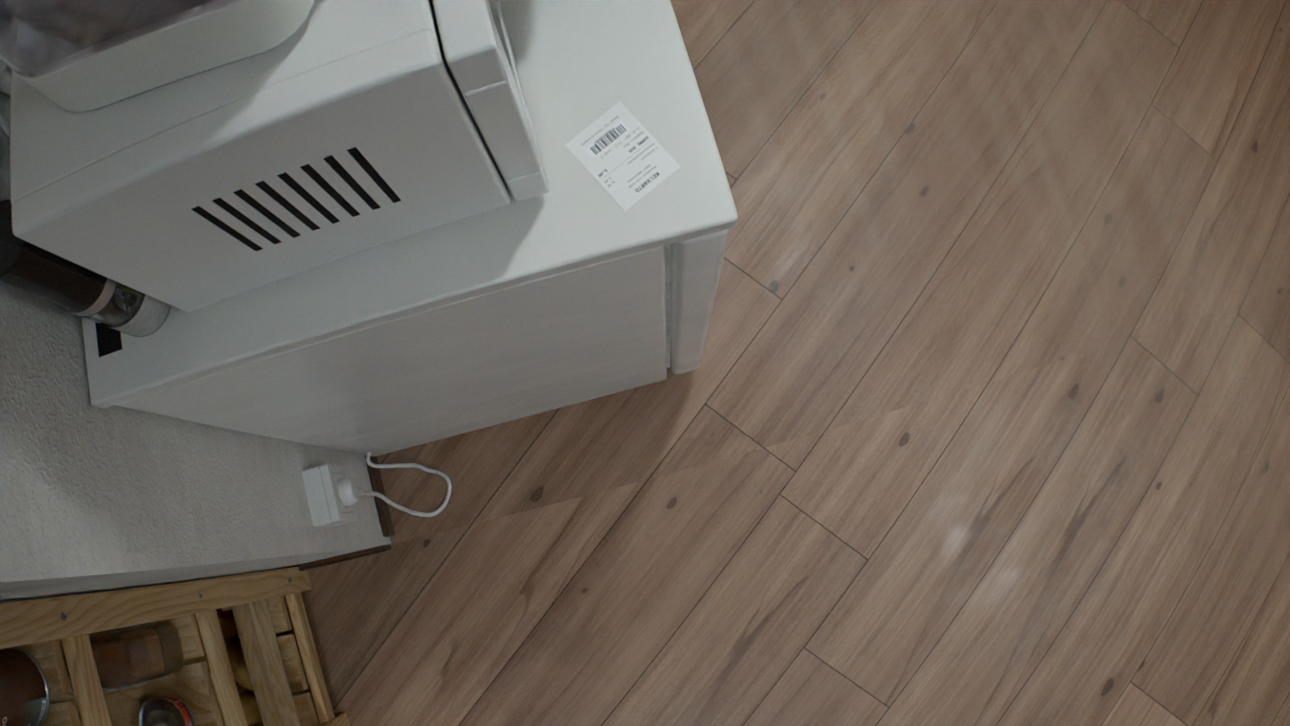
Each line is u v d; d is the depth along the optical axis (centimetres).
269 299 70.3
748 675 146.8
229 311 70.2
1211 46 165.2
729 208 71.1
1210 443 151.9
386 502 150.9
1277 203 159.5
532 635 148.1
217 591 114.5
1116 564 148.7
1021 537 149.8
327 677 146.9
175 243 55.2
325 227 62.0
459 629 148.3
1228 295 156.4
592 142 71.9
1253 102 163.1
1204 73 164.1
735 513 151.1
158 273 58.7
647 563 149.9
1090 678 145.5
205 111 45.6
